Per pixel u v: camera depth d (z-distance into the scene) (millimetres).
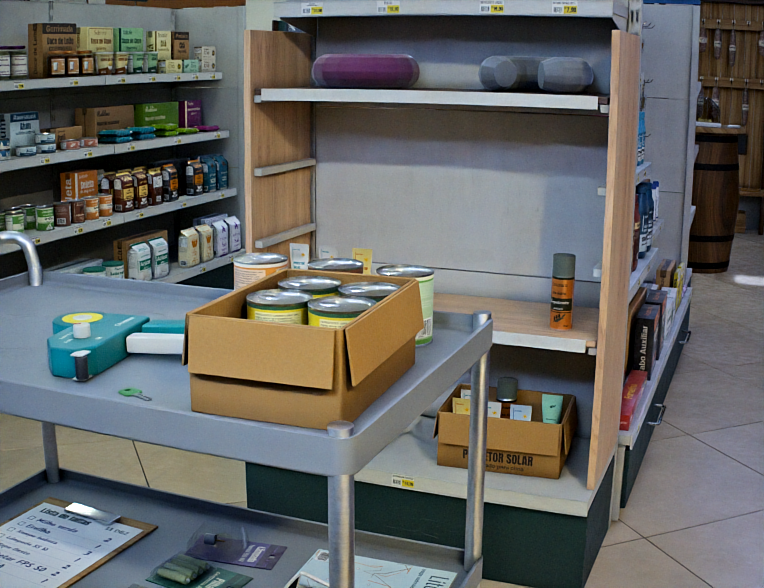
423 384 1084
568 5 2168
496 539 2365
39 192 4288
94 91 4575
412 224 2681
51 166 4346
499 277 2625
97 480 1671
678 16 4248
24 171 4177
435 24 2538
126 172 4350
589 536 2327
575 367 2601
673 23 4263
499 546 2367
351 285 1183
